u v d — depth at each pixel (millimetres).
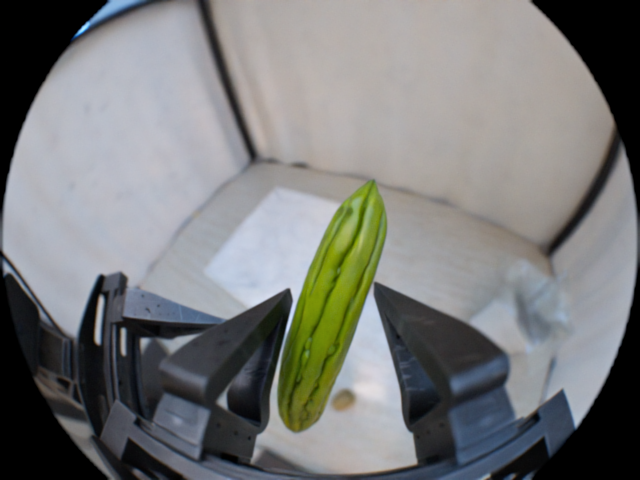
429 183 559
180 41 322
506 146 323
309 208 637
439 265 456
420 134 461
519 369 240
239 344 56
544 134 218
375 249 94
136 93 317
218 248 594
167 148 516
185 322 92
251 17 329
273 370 78
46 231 170
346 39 336
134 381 71
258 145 824
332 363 87
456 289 409
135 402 61
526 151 291
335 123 572
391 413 279
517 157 323
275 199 689
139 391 69
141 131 404
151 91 360
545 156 251
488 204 480
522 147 294
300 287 479
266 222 627
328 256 92
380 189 649
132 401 61
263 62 476
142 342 412
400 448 223
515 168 347
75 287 290
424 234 518
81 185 272
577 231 235
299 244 557
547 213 335
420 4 173
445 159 476
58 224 217
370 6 226
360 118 525
